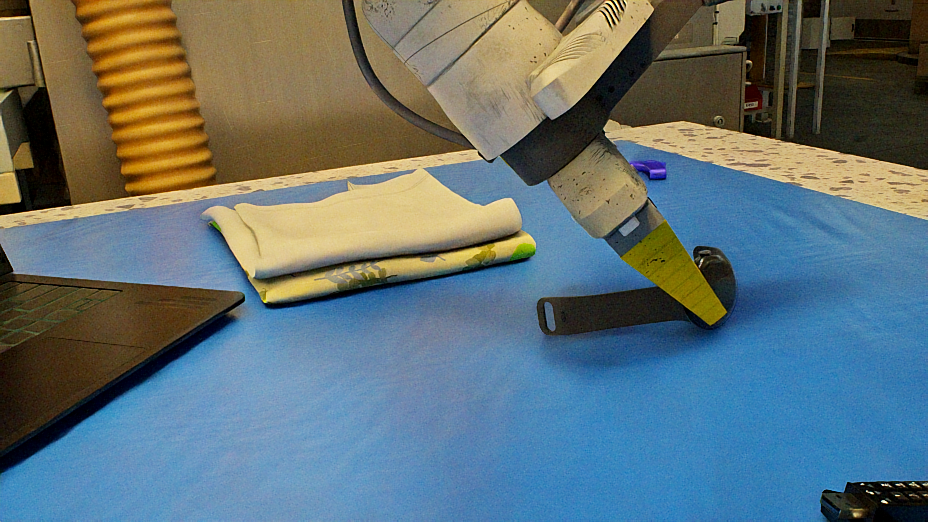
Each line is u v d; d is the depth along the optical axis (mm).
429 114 1310
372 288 584
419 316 529
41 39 1064
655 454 360
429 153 1328
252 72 1183
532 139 423
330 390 437
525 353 467
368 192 785
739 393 408
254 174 1223
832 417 380
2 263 618
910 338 455
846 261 579
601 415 395
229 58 1165
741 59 1936
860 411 384
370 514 331
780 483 334
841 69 8658
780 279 553
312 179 947
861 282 539
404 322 521
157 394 444
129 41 948
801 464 346
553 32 421
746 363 438
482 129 423
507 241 617
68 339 494
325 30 1209
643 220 413
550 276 586
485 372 447
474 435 385
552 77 365
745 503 323
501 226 610
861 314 490
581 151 424
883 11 11396
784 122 5872
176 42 996
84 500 352
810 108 6387
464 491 342
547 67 370
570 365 449
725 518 315
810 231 649
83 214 852
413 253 592
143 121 971
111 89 966
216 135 1186
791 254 600
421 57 415
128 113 968
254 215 705
